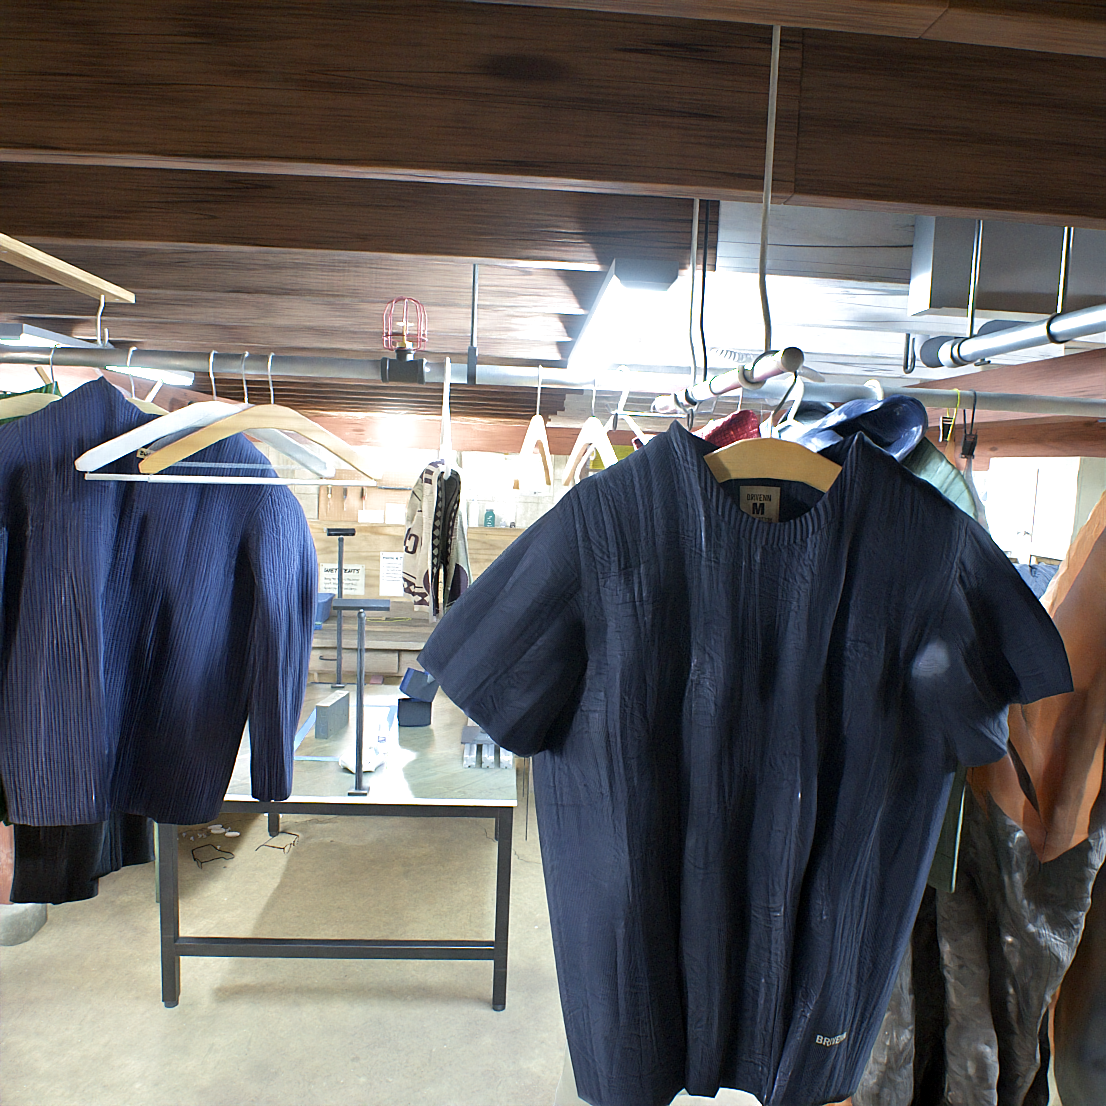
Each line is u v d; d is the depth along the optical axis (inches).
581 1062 37.31
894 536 35.25
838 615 35.77
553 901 36.88
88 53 35.92
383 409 225.28
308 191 52.18
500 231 53.12
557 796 36.20
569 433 279.74
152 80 36.20
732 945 36.89
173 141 36.53
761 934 36.39
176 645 60.79
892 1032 61.07
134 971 112.68
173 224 51.92
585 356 84.65
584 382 59.99
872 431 59.15
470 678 34.61
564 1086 43.61
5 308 81.85
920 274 53.32
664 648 34.70
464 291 68.83
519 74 37.07
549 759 36.31
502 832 105.75
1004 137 38.59
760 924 36.35
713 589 34.55
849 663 35.55
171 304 82.75
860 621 35.25
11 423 55.14
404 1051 100.02
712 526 34.15
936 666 35.74
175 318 82.92
